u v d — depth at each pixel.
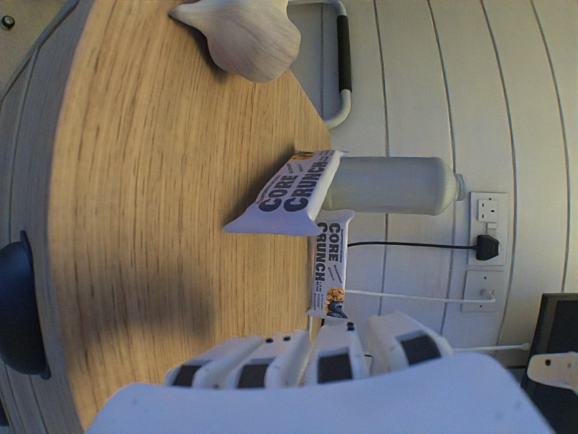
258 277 0.200
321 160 0.213
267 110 0.203
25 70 0.134
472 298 0.399
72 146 0.061
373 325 0.078
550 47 0.329
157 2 0.081
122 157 0.081
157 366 0.095
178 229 0.114
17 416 0.189
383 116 0.472
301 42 0.535
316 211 0.153
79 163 0.064
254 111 0.182
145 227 0.095
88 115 0.065
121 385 0.075
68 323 0.059
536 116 0.355
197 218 0.128
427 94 0.439
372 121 0.480
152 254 0.098
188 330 0.119
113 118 0.075
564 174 0.335
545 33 0.330
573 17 0.298
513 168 0.381
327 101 0.512
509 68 0.371
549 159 0.347
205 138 0.130
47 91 0.096
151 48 0.085
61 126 0.056
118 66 0.072
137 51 0.079
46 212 0.056
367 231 0.482
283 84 0.234
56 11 0.449
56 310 0.056
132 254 0.088
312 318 0.388
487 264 0.391
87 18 0.056
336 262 0.322
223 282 0.152
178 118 0.109
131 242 0.087
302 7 0.536
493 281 0.385
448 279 0.427
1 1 0.310
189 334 0.119
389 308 0.461
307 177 0.182
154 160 0.097
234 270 0.165
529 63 0.352
